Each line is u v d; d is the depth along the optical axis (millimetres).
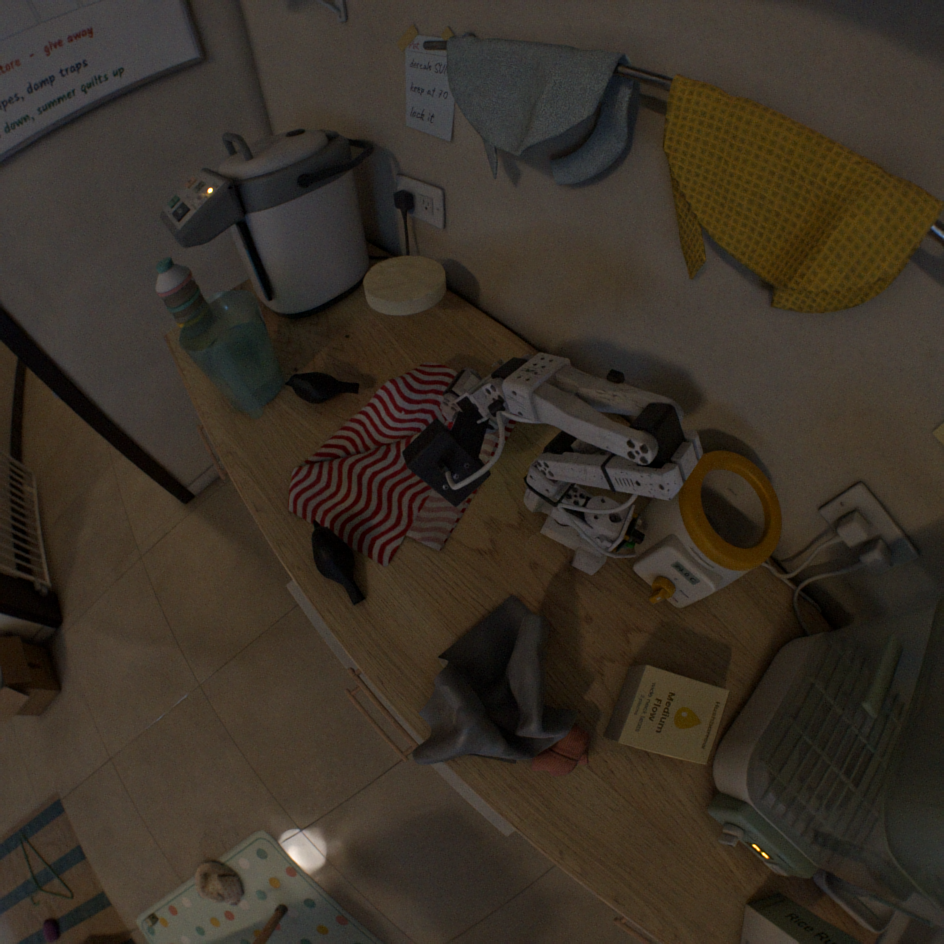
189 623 1194
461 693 324
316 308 628
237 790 941
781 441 356
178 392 1086
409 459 353
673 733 316
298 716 1079
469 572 445
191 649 1153
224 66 498
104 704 1015
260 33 444
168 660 1126
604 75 193
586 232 394
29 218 428
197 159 638
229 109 591
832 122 135
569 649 405
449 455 355
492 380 335
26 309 541
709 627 407
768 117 140
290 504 471
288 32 408
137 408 993
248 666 1142
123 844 766
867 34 80
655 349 434
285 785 968
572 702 379
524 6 213
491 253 538
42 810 747
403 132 463
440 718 355
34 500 1327
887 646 186
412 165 509
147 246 706
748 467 349
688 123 183
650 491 264
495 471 501
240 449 519
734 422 400
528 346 596
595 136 275
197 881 714
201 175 411
